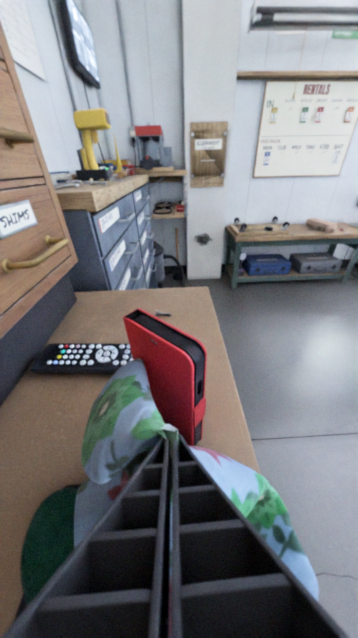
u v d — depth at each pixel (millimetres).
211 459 137
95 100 1443
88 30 1196
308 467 818
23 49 725
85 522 164
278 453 862
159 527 56
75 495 181
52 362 295
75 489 187
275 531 147
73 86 1121
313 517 699
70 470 204
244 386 1129
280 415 993
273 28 1155
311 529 676
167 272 2314
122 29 1315
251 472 160
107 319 409
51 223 335
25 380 294
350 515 699
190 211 1819
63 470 204
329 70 1398
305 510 715
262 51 1393
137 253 918
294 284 2060
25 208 274
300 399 1057
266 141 1667
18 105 270
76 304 457
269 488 161
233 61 1311
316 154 1728
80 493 181
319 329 1496
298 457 847
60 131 977
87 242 460
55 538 159
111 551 53
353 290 1936
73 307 448
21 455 216
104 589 53
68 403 264
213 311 422
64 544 156
